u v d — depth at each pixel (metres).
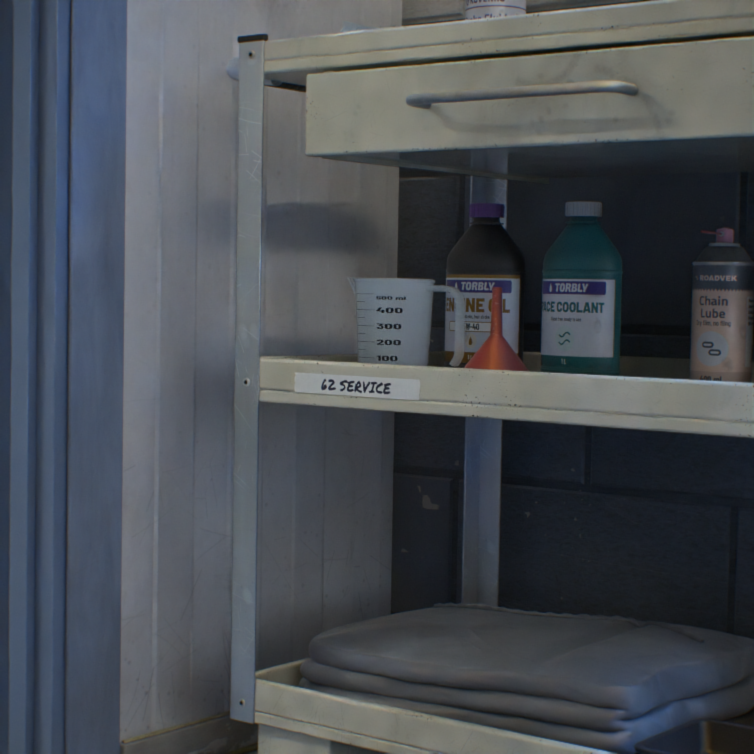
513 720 1.656
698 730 1.598
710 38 1.434
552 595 2.120
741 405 1.406
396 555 2.271
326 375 1.681
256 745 2.038
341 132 1.645
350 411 2.189
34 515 1.804
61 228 1.778
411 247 2.240
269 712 1.743
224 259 1.983
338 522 2.180
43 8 1.772
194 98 1.928
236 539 1.761
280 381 1.720
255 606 1.749
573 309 1.860
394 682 1.727
